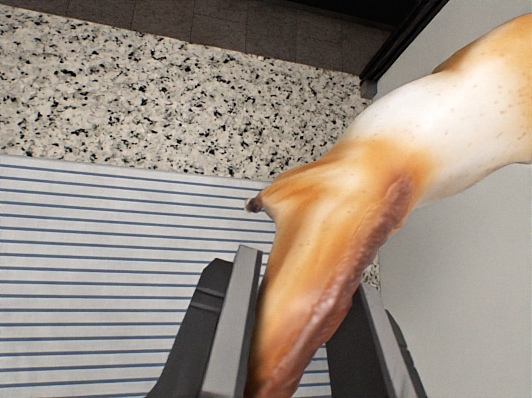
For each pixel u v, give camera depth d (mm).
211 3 1459
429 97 85
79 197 415
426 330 377
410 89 91
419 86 90
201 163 469
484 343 295
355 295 70
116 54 478
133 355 386
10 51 440
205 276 60
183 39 1376
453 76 84
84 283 392
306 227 77
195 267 430
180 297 416
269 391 56
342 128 548
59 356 368
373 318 62
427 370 370
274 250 84
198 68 506
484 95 79
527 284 259
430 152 82
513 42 78
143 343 392
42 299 377
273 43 1492
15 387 351
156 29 1355
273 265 77
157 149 457
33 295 376
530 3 278
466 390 311
